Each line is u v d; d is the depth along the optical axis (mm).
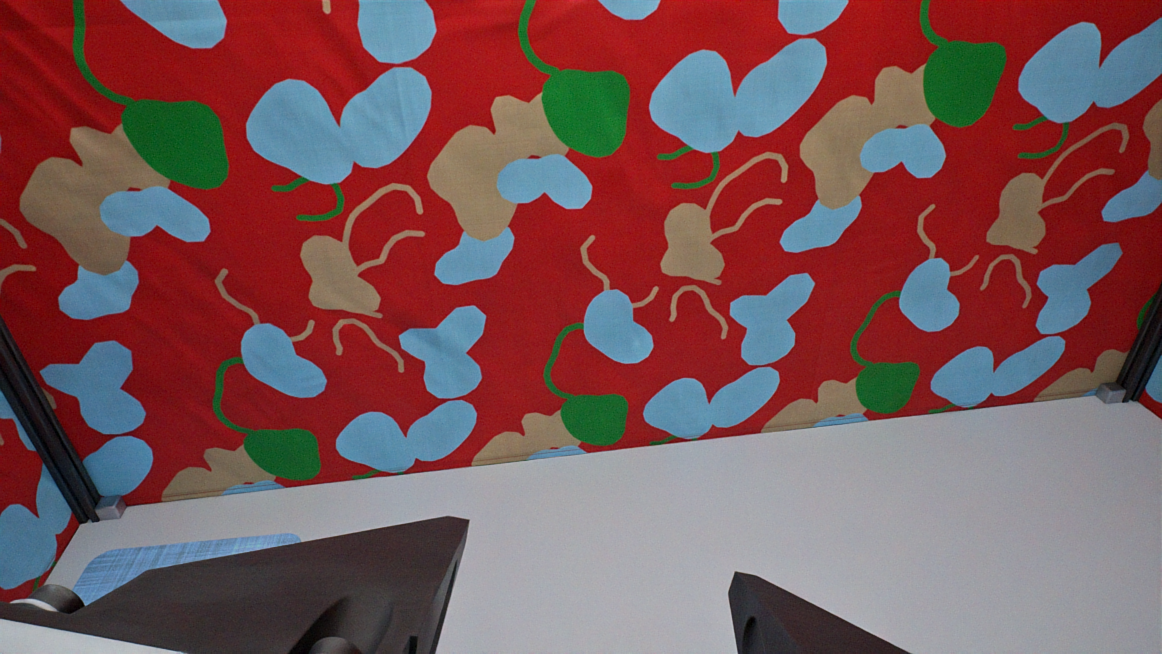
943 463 735
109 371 649
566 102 570
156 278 607
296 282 625
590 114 578
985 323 743
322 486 746
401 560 98
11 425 634
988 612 586
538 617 601
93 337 630
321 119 555
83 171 554
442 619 111
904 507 686
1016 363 778
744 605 119
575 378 717
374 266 626
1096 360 790
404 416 716
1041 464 727
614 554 654
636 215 630
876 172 636
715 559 644
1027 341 763
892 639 569
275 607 76
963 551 639
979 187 656
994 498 691
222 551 676
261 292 626
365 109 555
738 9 548
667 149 601
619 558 649
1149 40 601
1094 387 812
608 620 595
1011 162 647
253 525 704
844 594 607
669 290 675
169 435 694
